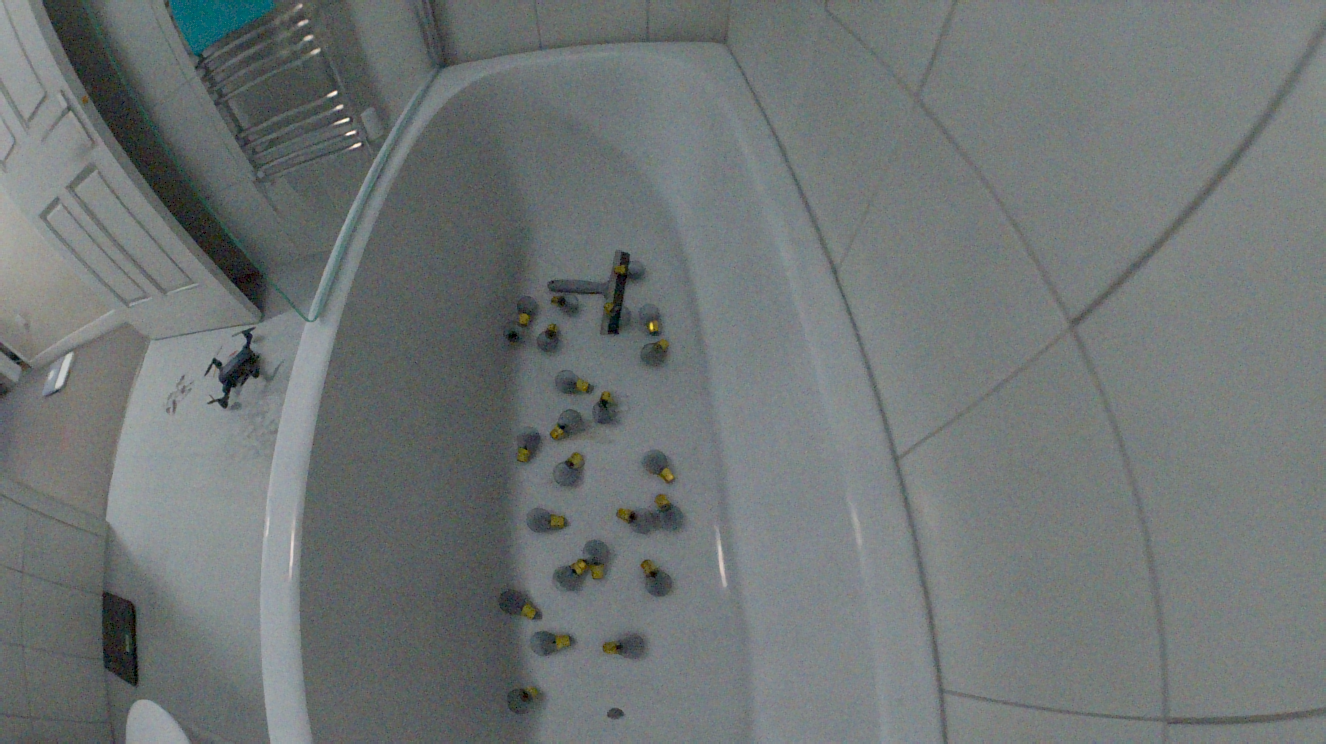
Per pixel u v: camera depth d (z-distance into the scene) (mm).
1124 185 153
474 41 778
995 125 240
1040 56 176
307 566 371
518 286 1031
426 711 504
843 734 396
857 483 435
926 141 325
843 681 416
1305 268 56
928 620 376
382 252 594
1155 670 132
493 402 901
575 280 1022
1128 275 167
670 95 870
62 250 466
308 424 424
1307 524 57
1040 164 211
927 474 396
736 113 707
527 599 747
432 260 770
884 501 428
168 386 980
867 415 467
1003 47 203
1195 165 103
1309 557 52
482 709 627
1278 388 79
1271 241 72
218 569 772
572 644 720
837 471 452
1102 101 146
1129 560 169
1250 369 95
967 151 278
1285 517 71
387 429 592
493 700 650
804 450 532
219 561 782
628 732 653
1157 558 149
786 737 541
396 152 642
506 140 925
